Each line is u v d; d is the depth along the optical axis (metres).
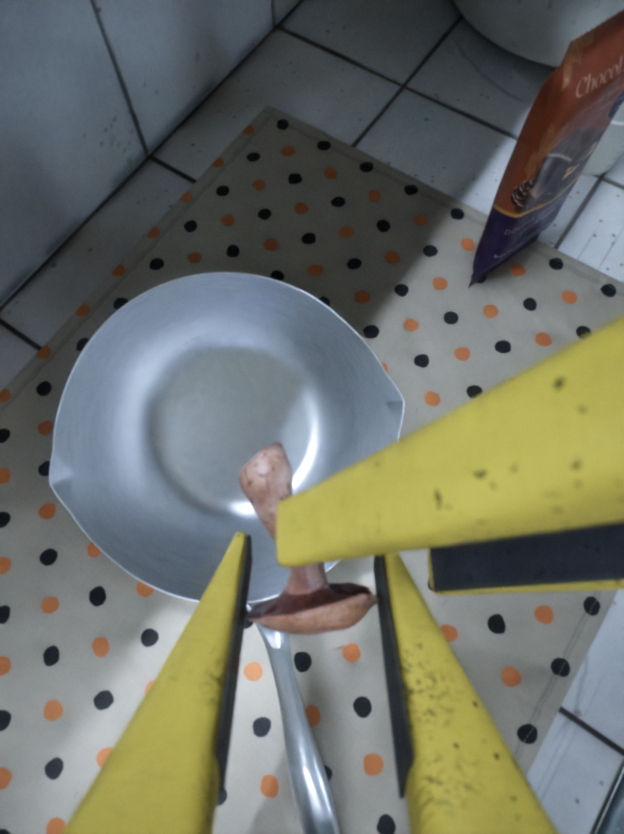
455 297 0.445
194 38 0.478
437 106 0.515
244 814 0.331
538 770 0.336
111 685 0.357
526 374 0.077
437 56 0.536
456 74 0.528
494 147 0.497
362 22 0.555
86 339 0.441
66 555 0.385
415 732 0.120
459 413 0.086
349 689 0.352
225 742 0.123
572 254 0.457
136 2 0.410
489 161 0.492
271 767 0.339
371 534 0.099
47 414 0.421
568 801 0.330
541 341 0.430
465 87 0.522
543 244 0.459
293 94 0.525
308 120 0.514
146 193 0.491
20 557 0.385
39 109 0.391
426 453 0.090
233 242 0.469
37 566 0.383
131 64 0.437
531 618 0.363
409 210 0.475
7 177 0.399
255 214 0.478
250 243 0.468
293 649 0.361
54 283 0.462
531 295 0.444
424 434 0.092
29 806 0.335
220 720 0.120
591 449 0.065
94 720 0.350
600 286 0.445
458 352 0.429
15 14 0.343
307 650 0.360
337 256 0.461
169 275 0.459
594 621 0.361
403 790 0.123
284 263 0.460
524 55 0.508
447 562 0.168
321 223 0.473
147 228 0.478
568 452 0.068
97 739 0.347
